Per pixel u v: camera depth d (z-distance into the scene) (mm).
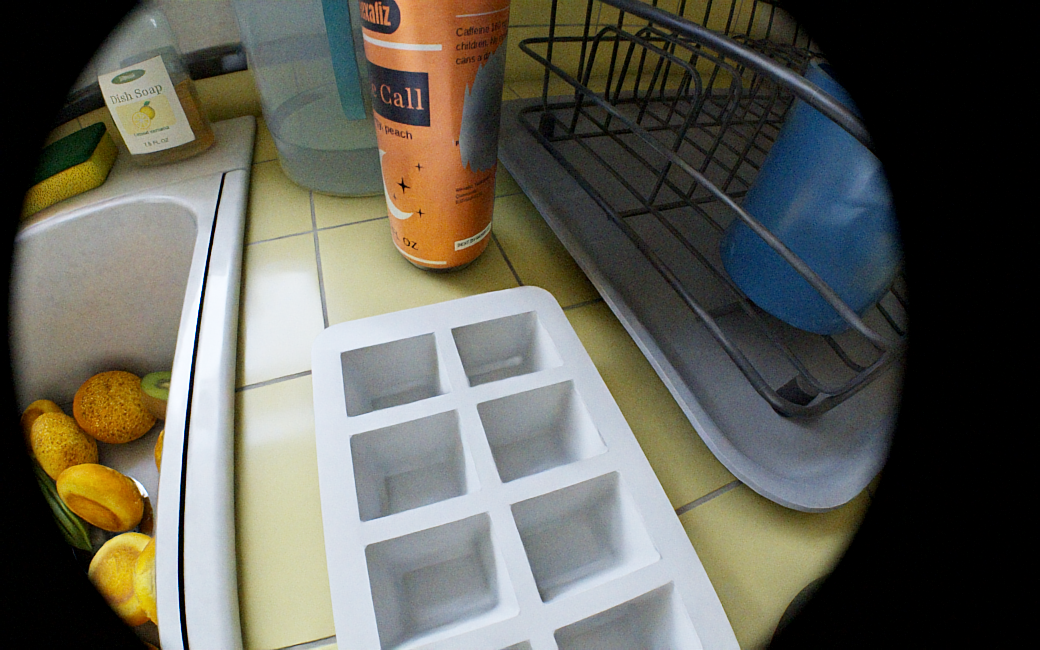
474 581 128
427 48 130
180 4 269
